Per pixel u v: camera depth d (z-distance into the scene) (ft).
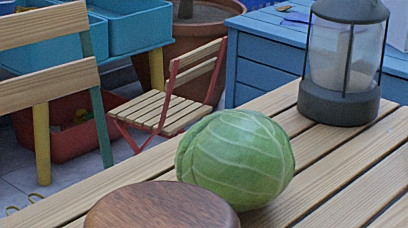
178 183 1.533
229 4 9.176
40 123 6.883
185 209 1.437
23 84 3.735
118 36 7.160
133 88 9.636
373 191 2.658
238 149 2.225
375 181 2.729
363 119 3.173
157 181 1.539
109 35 7.143
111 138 8.078
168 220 1.397
